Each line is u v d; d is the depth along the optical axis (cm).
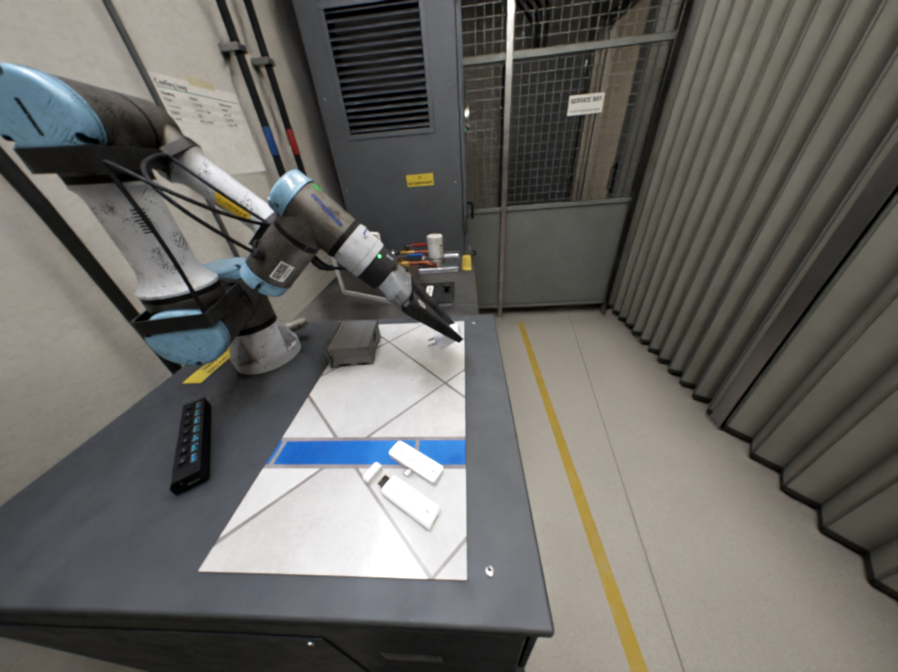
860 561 98.4
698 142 154.8
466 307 88.7
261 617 25.4
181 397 51.2
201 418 43.3
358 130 123.8
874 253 89.4
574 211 204.5
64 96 25.2
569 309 258.3
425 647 28.5
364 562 28.0
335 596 26.1
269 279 37.3
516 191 279.0
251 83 87.2
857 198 91.7
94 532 32.7
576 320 241.6
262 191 97.3
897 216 84.1
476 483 33.8
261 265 36.4
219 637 29.6
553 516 116.5
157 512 34.0
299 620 25.0
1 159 40.5
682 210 165.0
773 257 114.9
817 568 97.5
